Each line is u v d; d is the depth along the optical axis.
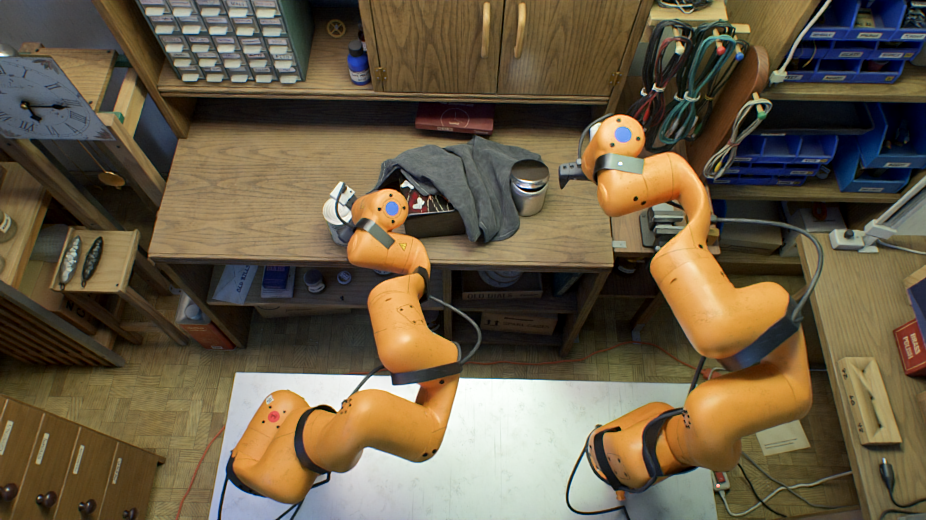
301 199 1.507
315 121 1.611
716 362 2.029
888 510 1.164
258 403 1.424
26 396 1.984
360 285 1.738
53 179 1.503
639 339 2.061
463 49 1.290
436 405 0.974
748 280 2.158
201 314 1.849
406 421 0.913
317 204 1.500
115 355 1.974
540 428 1.398
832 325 1.330
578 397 1.428
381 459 1.369
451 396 0.976
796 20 1.164
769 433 1.928
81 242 1.692
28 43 1.447
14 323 1.696
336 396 1.430
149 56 1.388
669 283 0.857
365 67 1.379
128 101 1.396
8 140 1.366
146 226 2.257
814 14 1.227
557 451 1.376
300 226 1.474
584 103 1.427
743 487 1.859
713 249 1.467
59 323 1.696
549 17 1.211
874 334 1.321
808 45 1.301
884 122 1.525
